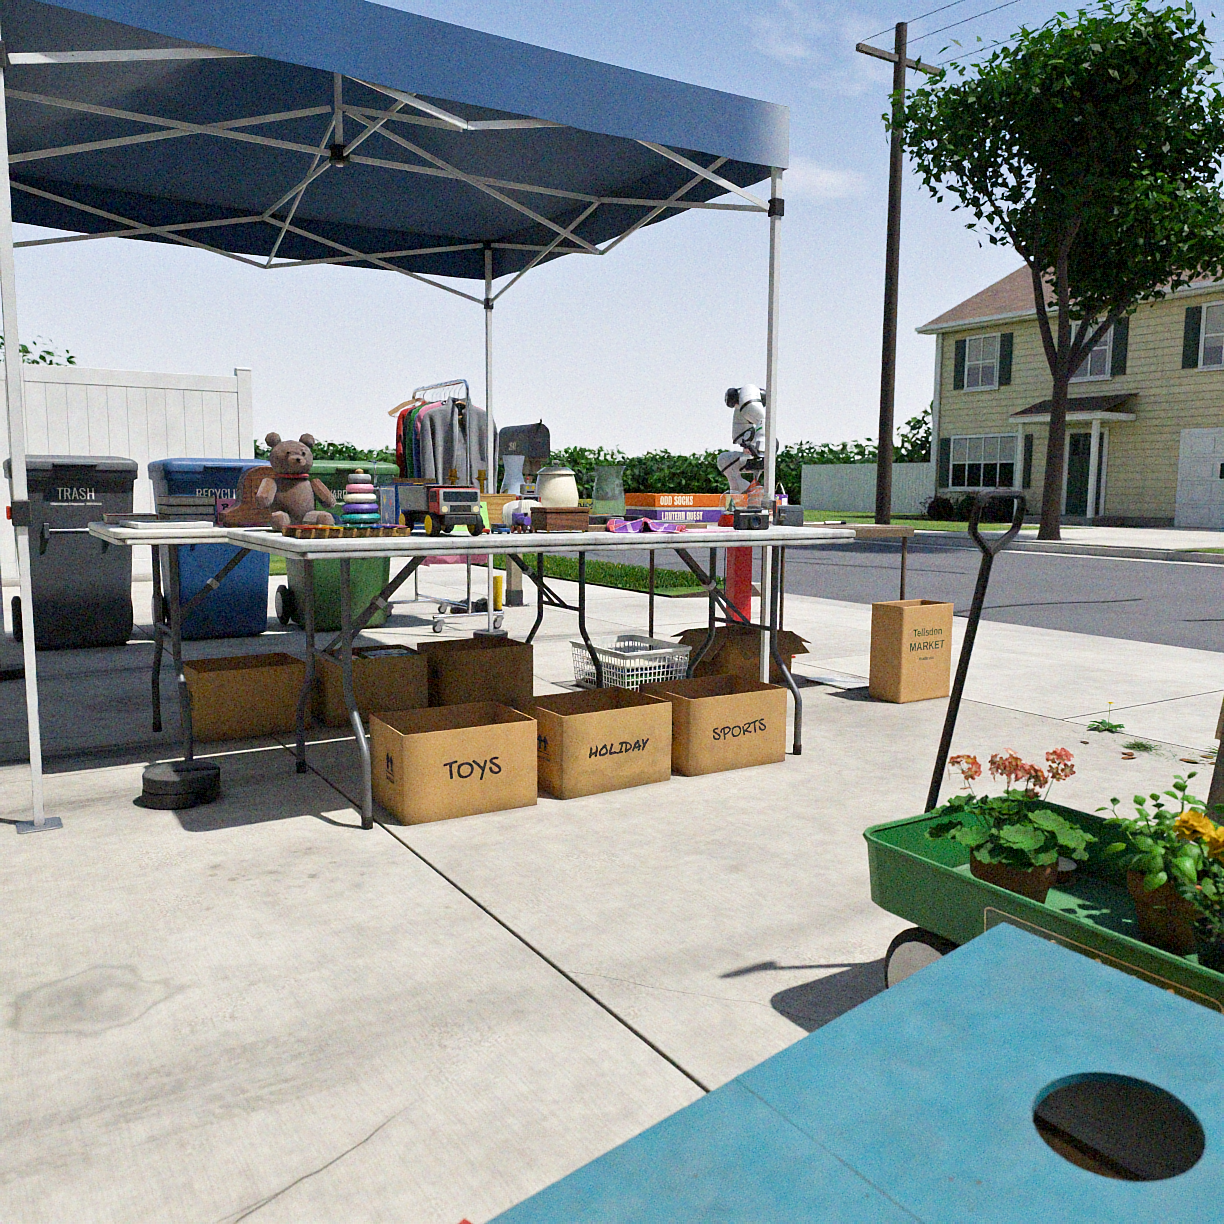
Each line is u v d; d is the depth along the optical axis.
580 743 2.923
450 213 5.382
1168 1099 1.037
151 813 2.765
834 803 2.903
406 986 1.824
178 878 2.312
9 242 2.481
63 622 5.414
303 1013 1.728
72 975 1.854
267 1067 1.567
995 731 3.784
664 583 9.031
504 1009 1.746
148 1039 1.643
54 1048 1.615
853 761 3.351
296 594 6.323
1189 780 3.164
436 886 2.279
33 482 5.223
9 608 7.192
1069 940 1.378
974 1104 1.054
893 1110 1.062
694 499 3.657
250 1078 1.538
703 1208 0.971
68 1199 1.275
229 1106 1.468
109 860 2.419
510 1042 1.643
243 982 1.833
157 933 2.029
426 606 7.519
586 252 4.830
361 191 5.039
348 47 2.836
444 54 2.987
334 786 3.038
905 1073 1.114
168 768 2.894
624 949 1.977
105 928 2.050
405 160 4.905
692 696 3.483
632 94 3.326
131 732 3.658
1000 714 4.070
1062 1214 0.909
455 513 2.696
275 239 5.122
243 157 4.635
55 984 1.820
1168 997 1.177
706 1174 1.011
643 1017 1.724
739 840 2.592
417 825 2.686
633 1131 1.419
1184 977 1.248
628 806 2.860
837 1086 1.108
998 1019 1.180
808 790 3.026
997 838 1.568
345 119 4.548
